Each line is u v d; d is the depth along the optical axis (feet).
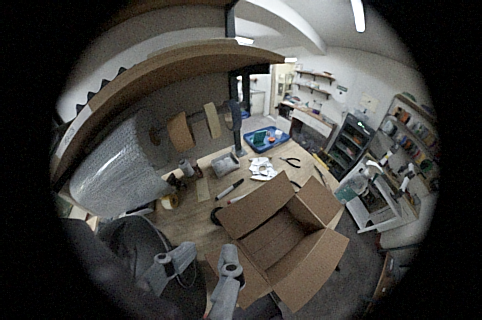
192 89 0.750
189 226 0.796
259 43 3.541
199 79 0.712
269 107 9.910
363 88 1.321
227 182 1.241
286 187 0.731
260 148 1.683
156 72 0.167
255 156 1.563
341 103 2.945
